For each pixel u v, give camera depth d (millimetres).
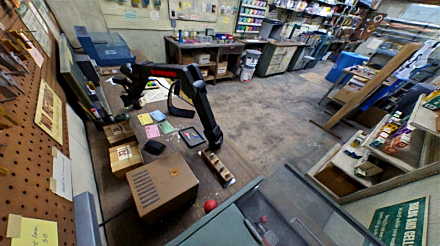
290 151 2011
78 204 336
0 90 250
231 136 2065
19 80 344
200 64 2657
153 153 687
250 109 2658
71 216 305
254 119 2446
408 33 5608
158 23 2227
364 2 4559
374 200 1130
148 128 797
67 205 308
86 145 651
